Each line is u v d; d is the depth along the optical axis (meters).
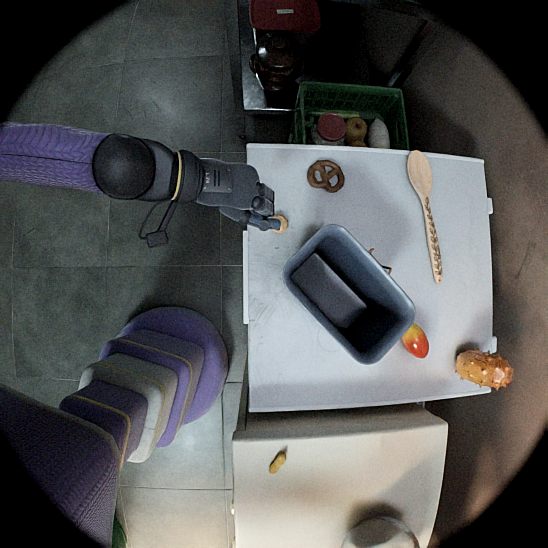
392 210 0.572
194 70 1.420
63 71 1.376
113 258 1.372
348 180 0.568
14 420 0.314
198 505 1.363
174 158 0.311
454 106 0.749
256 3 1.084
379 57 1.209
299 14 1.093
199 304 1.391
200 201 0.351
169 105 1.408
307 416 0.561
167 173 0.311
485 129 0.639
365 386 0.559
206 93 1.421
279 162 0.561
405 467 0.480
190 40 1.423
